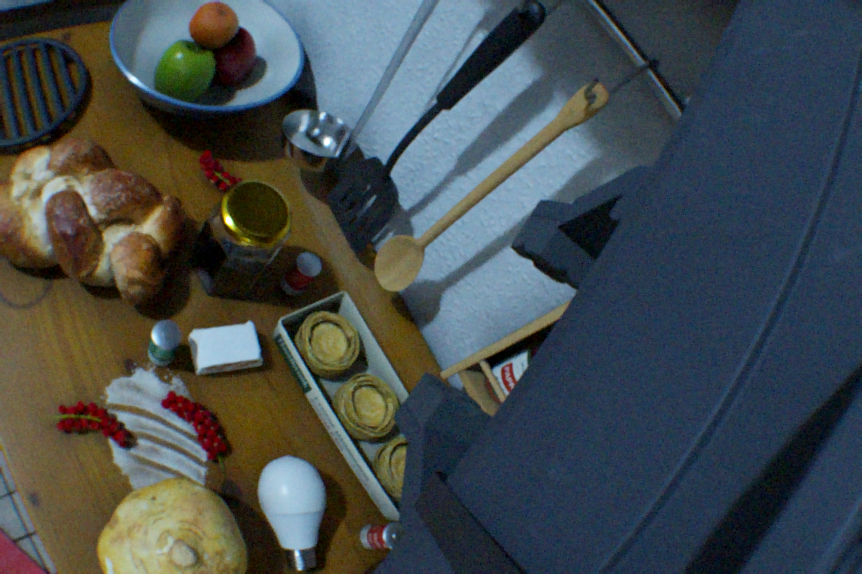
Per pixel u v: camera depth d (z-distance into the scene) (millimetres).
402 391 516
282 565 392
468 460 83
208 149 531
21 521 755
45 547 268
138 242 380
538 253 118
